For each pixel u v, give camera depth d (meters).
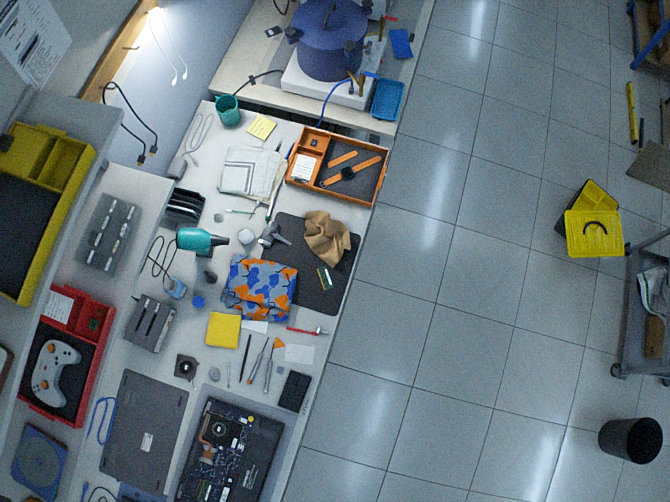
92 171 0.760
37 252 0.682
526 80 2.609
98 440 1.329
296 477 2.029
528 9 2.776
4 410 0.643
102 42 0.987
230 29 1.689
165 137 1.492
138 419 1.357
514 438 2.074
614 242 2.170
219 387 1.393
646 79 2.656
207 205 1.550
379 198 2.394
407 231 2.348
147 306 1.395
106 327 0.989
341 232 1.501
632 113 2.521
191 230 1.364
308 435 2.084
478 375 2.159
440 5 2.758
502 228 2.357
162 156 1.515
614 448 1.881
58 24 0.808
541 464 2.036
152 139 1.410
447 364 2.174
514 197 2.404
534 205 2.394
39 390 0.933
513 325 2.223
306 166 1.555
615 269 2.301
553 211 2.385
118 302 1.028
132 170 1.117
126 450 1.329
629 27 2.782
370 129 1.630
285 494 2.006
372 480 2.028
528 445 2.063
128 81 1.165
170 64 1.355
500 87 2.590
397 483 2.023
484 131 2.506
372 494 2.009
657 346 1.976
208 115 1.639
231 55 1.716
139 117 1.208
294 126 1.630
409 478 2.029
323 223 1.505
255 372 1.400
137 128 1.299
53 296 0.999
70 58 0.895
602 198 2.255
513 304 2.251
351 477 2.031
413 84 2.582
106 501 1.276
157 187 1.105
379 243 2.331
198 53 1.510
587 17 2.785
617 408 2.102
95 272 1.047
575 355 2.180
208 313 1.453
